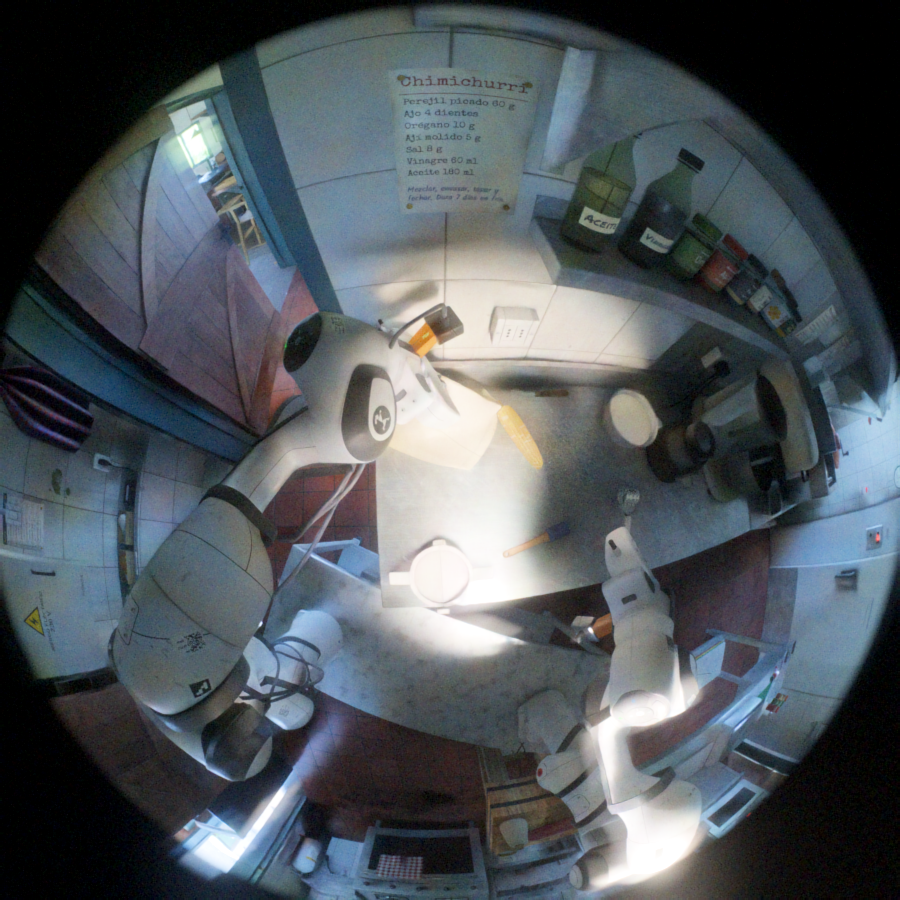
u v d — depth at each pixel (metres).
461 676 0.682
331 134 0.137
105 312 0.337
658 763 0.415
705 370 0.630
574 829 0.332
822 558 0.705
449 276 0.396
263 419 1.567
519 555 0.630
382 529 0.639
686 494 0.670
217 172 1.470
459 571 0.616
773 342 0.256
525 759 1.123
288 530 1.474
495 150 0.175
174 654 0.096
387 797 1.000
